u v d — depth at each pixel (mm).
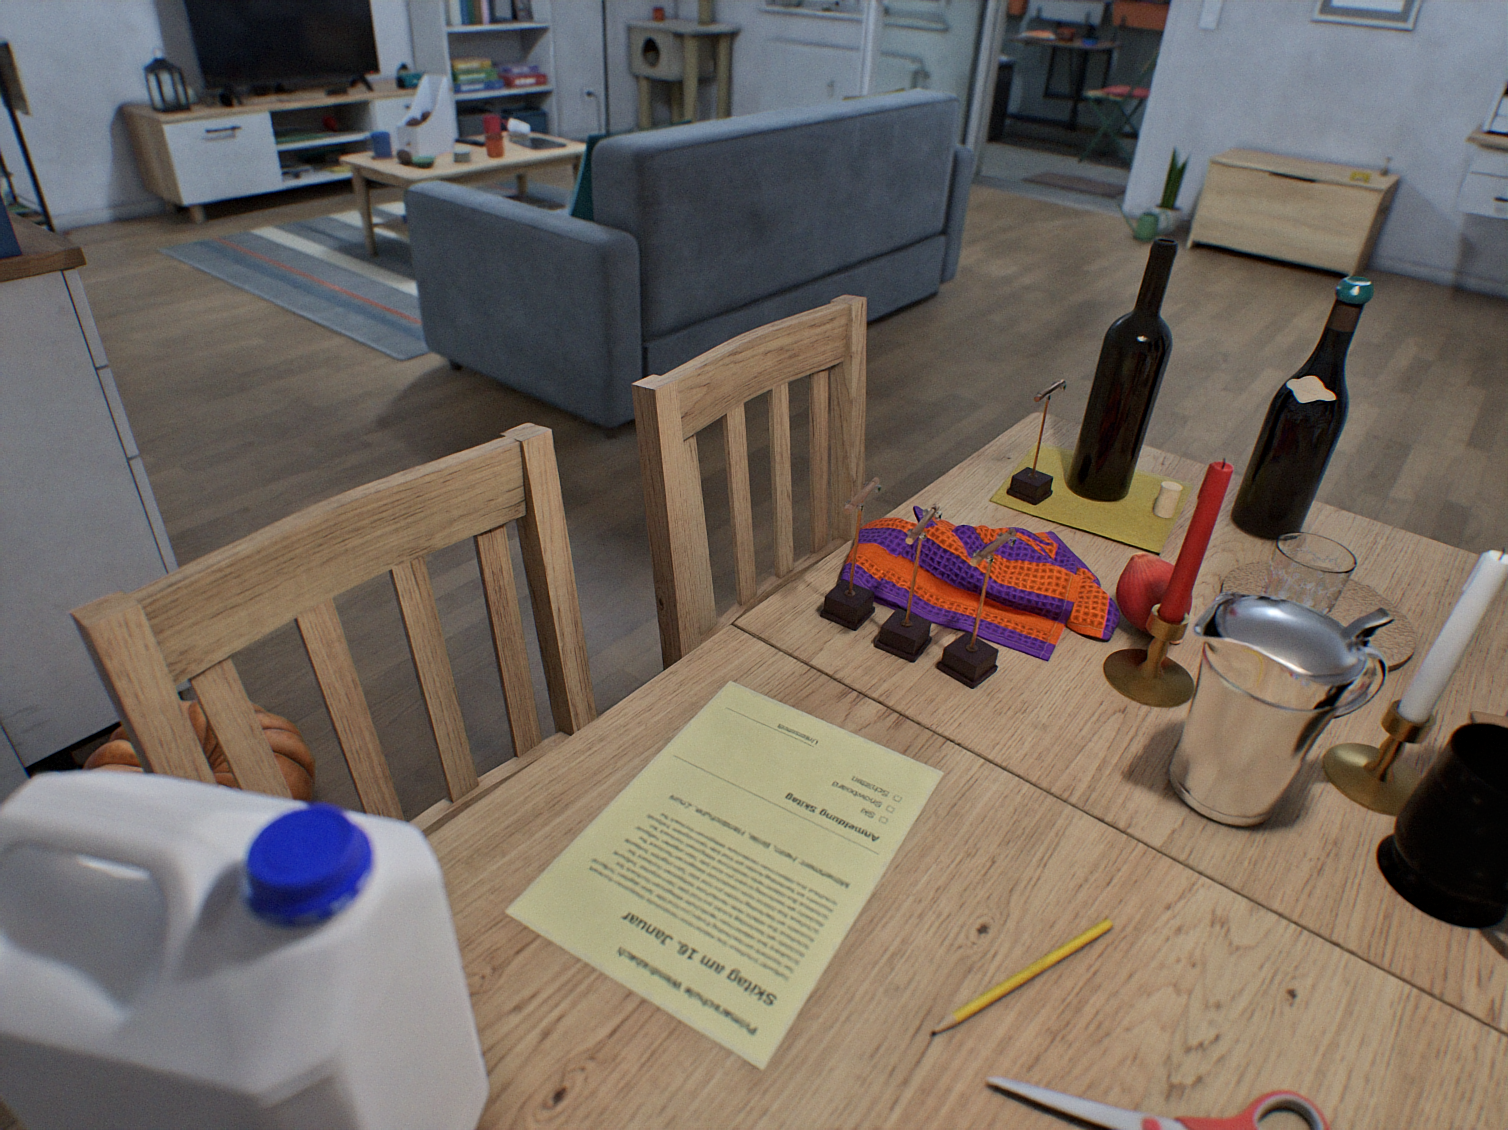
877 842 735
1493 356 3886
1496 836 646
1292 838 754
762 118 2960
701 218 2763
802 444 2936
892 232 3610
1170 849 740
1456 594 1055
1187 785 772
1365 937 680
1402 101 4544
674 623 1126
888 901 691
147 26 4470
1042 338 3801
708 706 854
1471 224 4573
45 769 1724
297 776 1552
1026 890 703
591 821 740
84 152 4469
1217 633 724
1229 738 721
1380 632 972
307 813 388
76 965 382
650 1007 616
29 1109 406
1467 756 710
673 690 870
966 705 870
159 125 4342
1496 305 4480
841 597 958
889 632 918
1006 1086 575
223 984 363
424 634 878
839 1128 557
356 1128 398
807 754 810
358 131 5103
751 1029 606
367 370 3266
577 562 2354
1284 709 680
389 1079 419
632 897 684
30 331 1367
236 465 2684
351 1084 385
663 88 7119
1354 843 752
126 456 1541
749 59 6715
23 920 392
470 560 2341
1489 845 651
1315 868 730
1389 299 4468
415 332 3559
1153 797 785
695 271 2833
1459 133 4458
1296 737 697
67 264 1368
